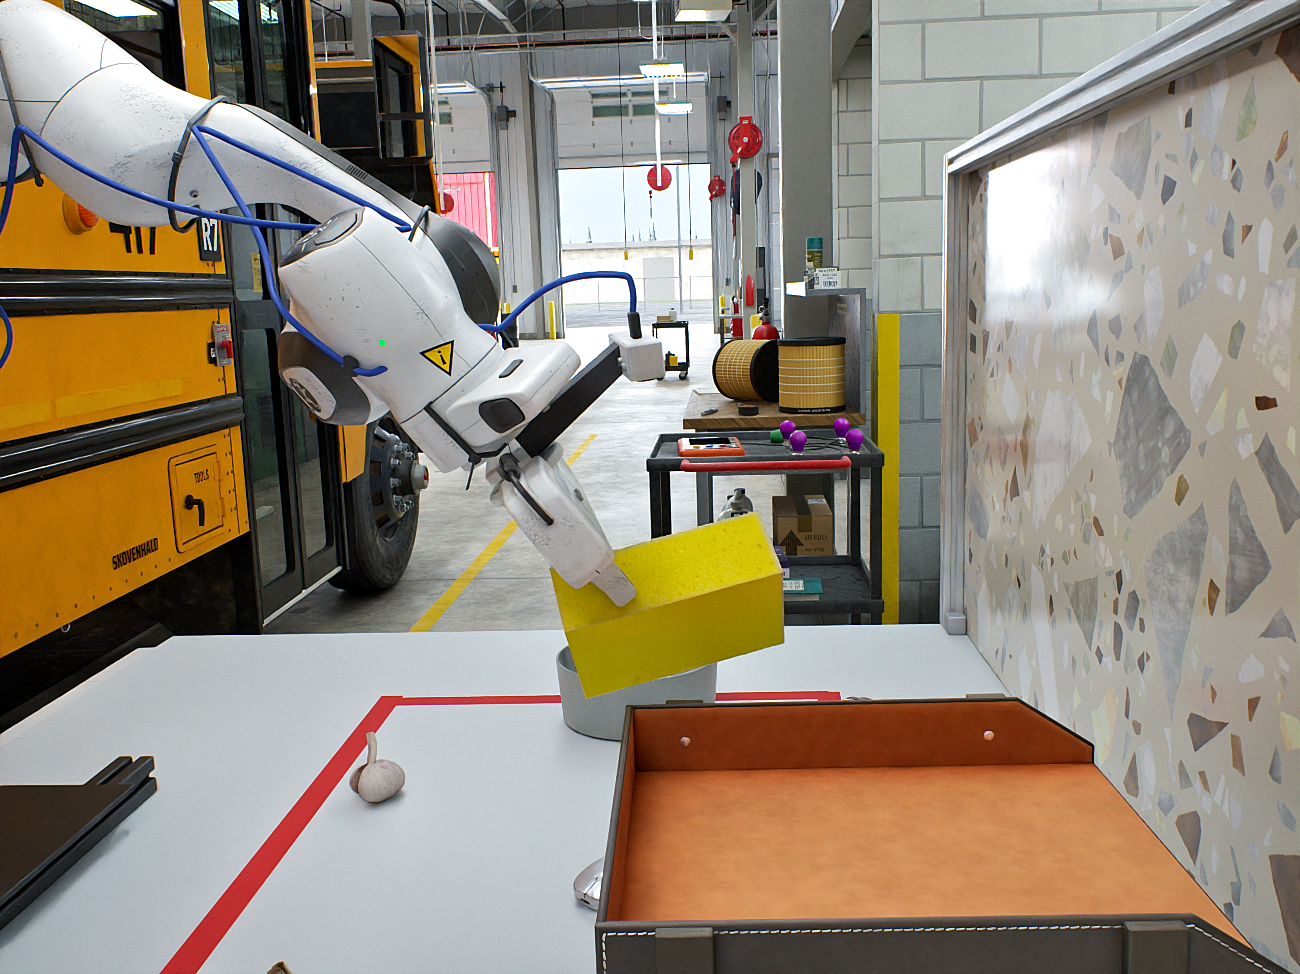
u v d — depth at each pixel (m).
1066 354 1.203
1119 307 1.043
